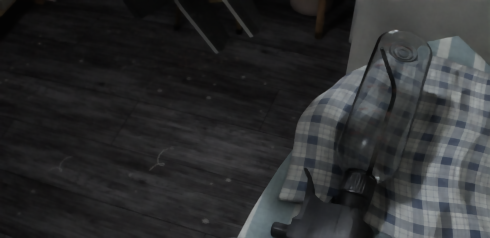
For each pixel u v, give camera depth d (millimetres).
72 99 1658
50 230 1415
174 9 1947
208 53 1846
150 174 1561
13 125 1570
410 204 585
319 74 1868
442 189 602
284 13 2013
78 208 1465
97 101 1669
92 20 1864
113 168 1551
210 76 1791
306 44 1938
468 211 593
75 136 1586
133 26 1871
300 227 521
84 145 1575
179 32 1883
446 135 643
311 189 541
